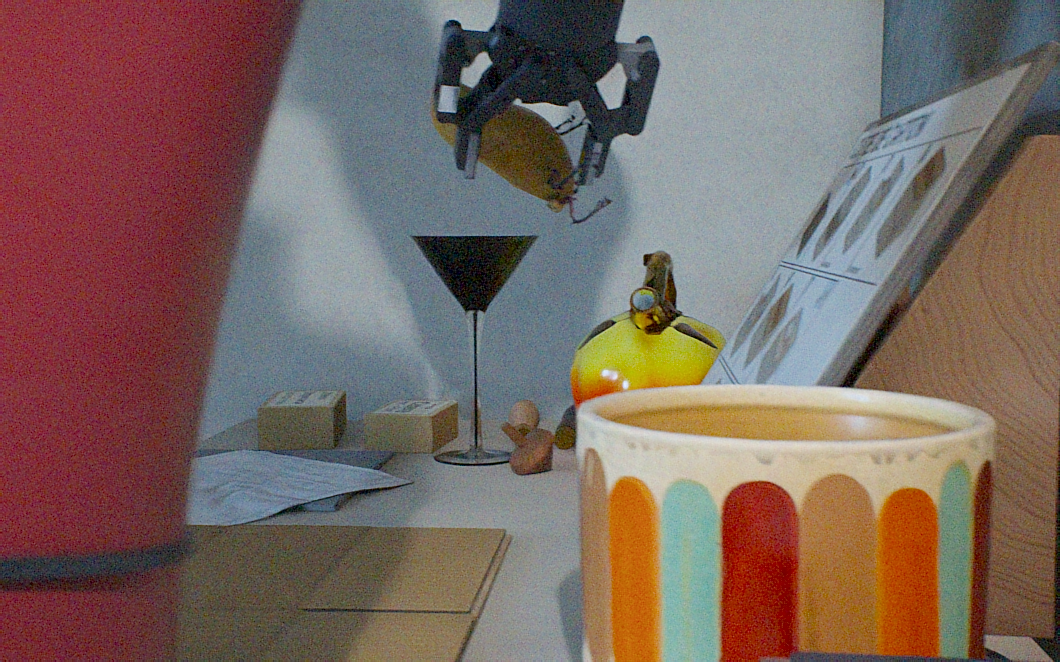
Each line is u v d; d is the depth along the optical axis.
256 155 0.259
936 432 0.519
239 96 0.242
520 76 0.770
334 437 1.152
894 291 0.575
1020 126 0.806
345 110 1.323
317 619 0.631
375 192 1.328
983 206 0.610
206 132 0.234
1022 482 0.620
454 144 0.842
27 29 0.208
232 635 0.608
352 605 0.653
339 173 1.330
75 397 0.218
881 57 1.268
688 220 1.301
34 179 0.209
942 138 0.657
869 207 0.745
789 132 1.283
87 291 0.217
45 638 0.221
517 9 0.736
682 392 0.562
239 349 1.359
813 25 1.270
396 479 1.003
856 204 0.800
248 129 0.249
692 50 1.284
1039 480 0.619
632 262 1.311
